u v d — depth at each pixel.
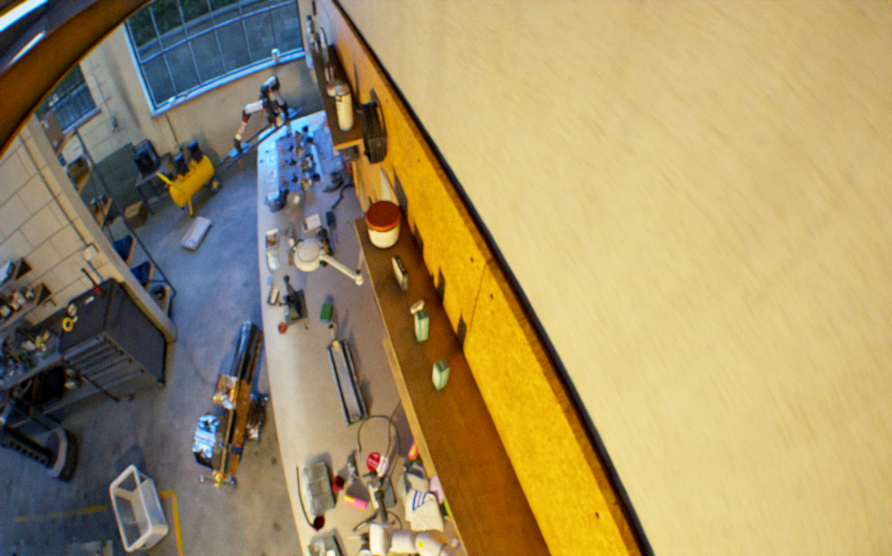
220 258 3.209
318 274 2.066
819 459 0.110
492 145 0.503
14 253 1.056
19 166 0.847
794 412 0.137
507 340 0.553
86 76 2.107
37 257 1.243
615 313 0.336
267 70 3.599
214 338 2.702
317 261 1.731
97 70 2.178
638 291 0.296
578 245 0.373
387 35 0.861
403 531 0.936
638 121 0.243
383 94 0.938
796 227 0.127
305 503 1.350
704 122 0.181
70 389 1.842
